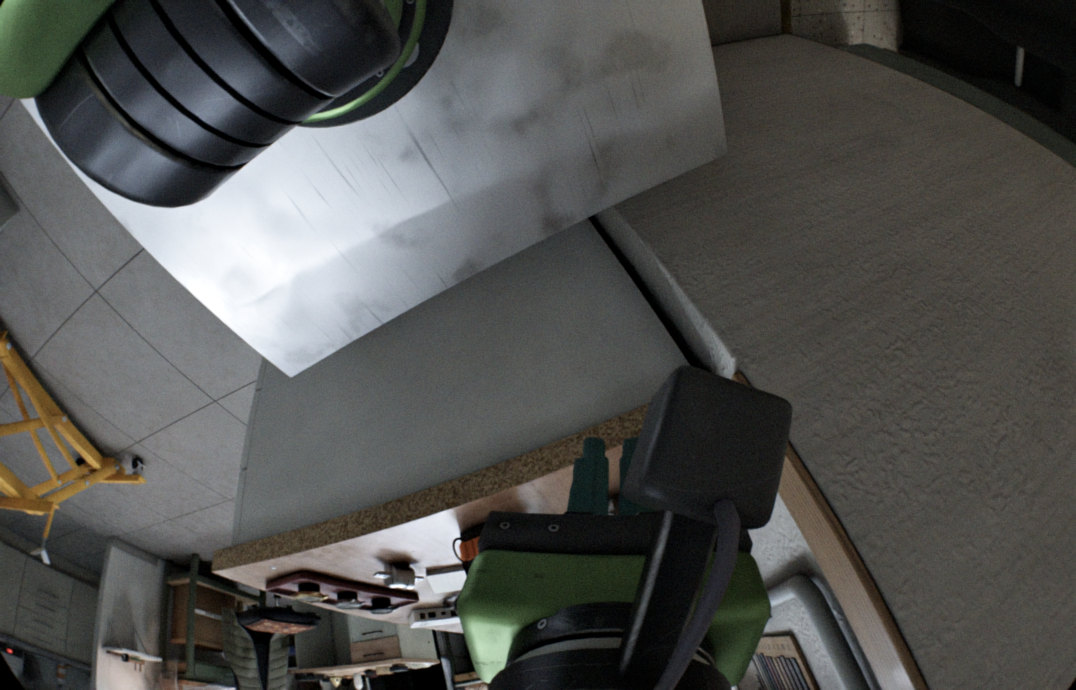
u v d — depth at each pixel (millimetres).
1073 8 290
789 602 370
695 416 66
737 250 422
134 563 1759
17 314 727
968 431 227
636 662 71
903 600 179
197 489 1585
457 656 4396
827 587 269
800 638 357
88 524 1550
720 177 516
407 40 189
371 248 375
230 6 57
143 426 1231
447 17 227
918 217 378
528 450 411
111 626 1329
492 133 336
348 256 373
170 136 69
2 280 639
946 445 229
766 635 501
